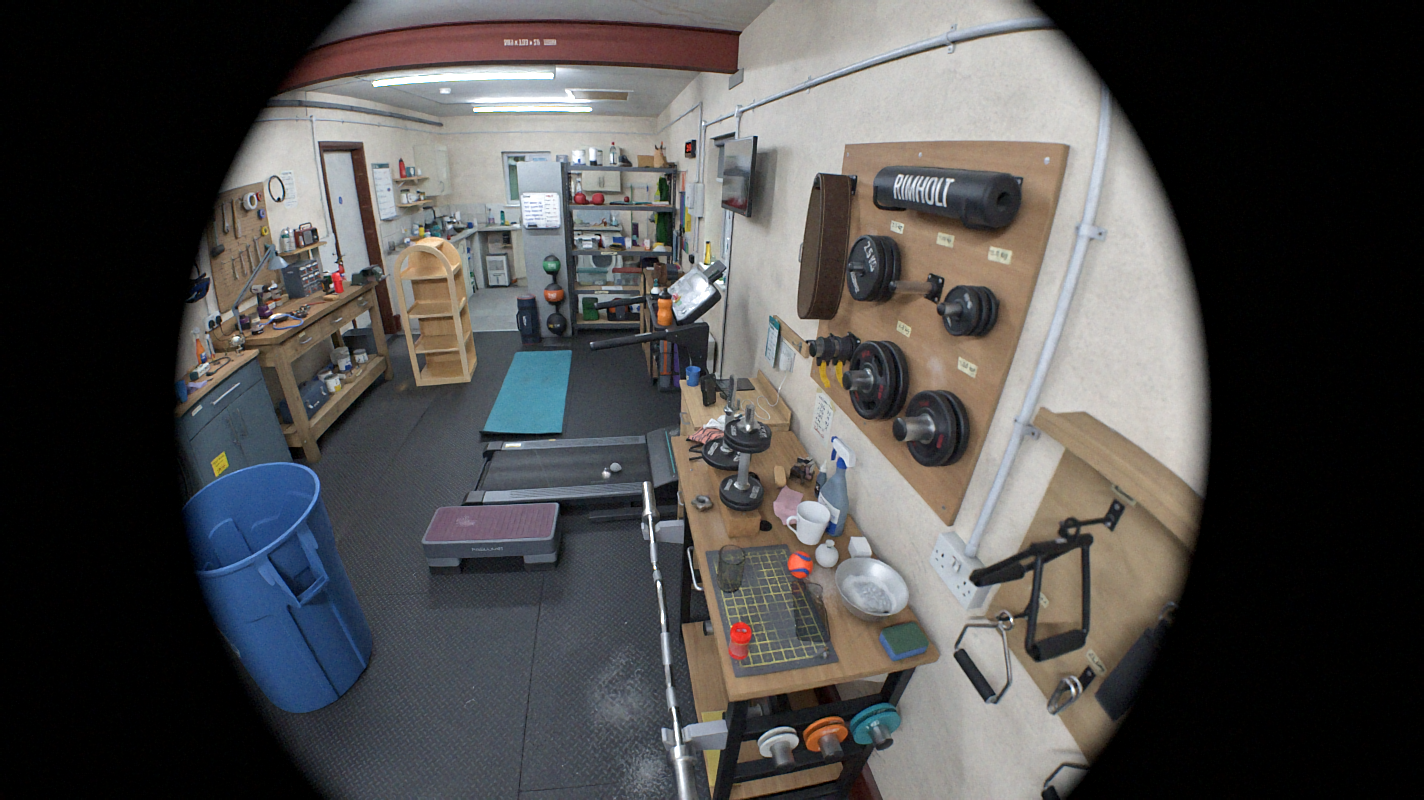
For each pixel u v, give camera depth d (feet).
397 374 13.881
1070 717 2.138
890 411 3.762
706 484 4.946
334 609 5.001
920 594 3.686
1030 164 2.364
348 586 5.479
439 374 13.532
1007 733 2.668
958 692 3.182
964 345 3.049
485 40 7.345
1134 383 1.920
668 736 3.378
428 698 5.401
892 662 3.165
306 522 4.541
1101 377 2.105
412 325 17.646
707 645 5.949
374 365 12.504
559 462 9.349
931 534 3.547
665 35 7.812
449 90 13.617
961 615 3.189
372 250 15.607
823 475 4.697
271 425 8.467
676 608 6.938
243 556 5.188
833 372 5.023
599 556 7.792
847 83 4.417
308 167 11.235
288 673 4.545
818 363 4.575
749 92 7.634
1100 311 2.085
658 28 7.739
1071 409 2.297
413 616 6.456
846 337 4.527
